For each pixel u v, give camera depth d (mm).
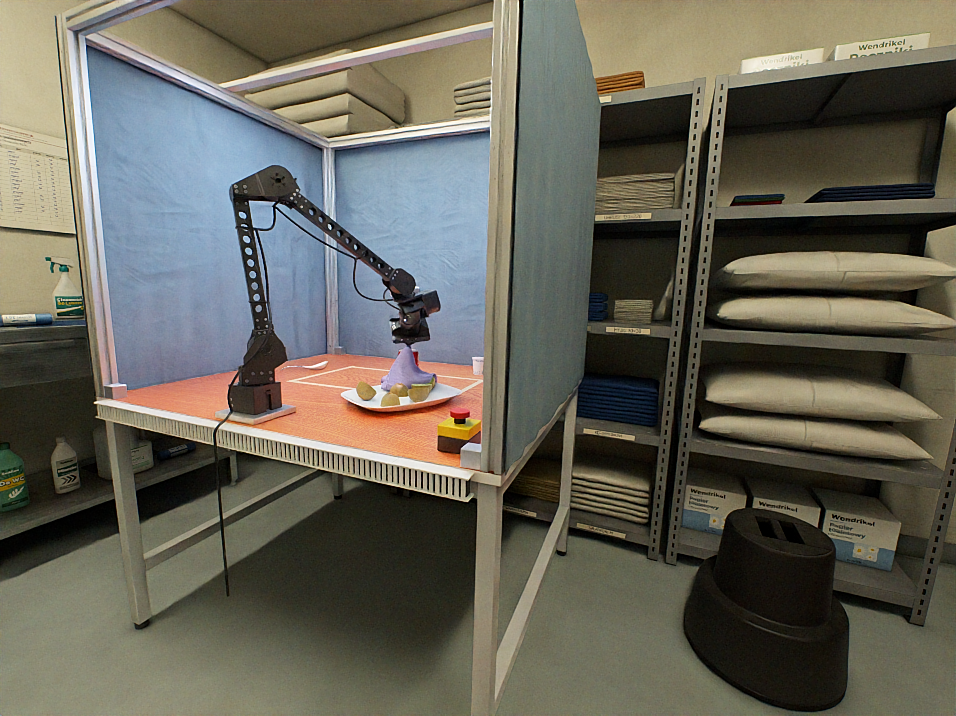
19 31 1753
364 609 1419
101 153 1149
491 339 714
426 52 2368
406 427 989
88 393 2105
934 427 1685
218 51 2533
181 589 1482
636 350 2124
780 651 1091
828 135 1701
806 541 1165
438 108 2384
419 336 1294
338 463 843
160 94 1272
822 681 1079
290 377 1504
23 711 1028
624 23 1947
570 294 1202
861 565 1543
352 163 1910
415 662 1219
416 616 1395
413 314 1221
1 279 1783
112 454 1210
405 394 1238
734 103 1584
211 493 2183
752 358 1920
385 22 2374
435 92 2378
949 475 1299
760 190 1822
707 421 1605
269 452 908
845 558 1560
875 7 1586
